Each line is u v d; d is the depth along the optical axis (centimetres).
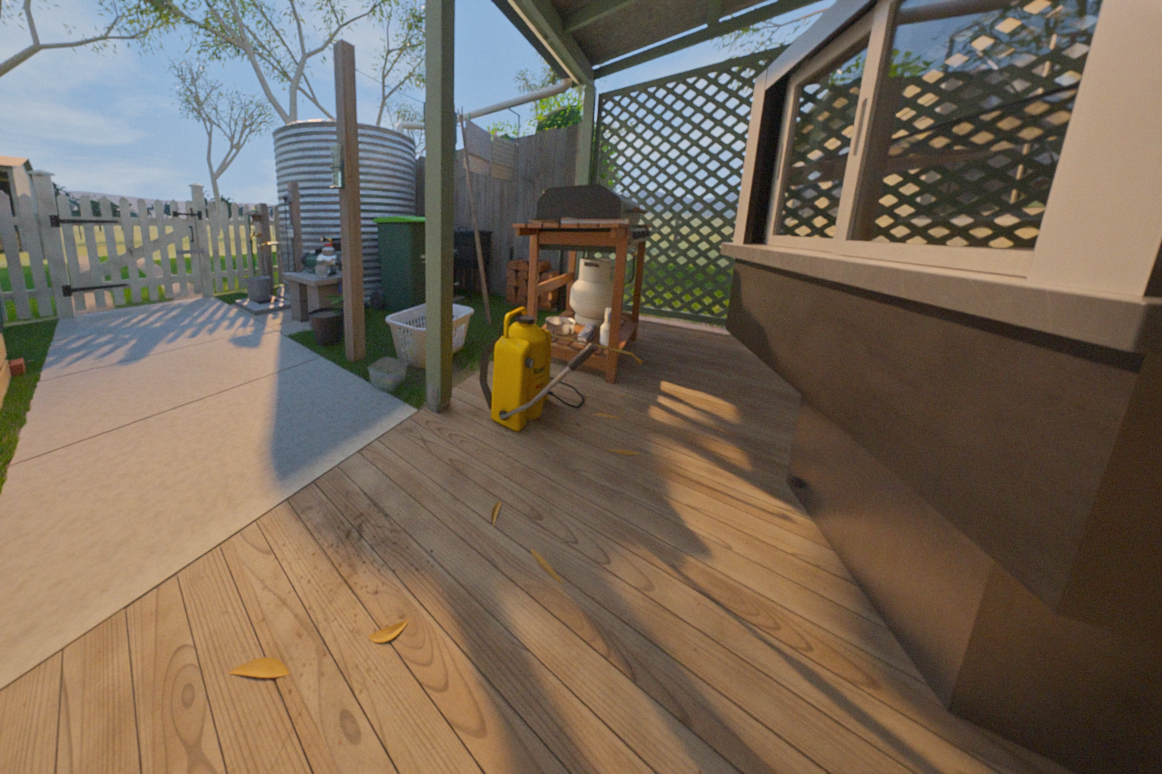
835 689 54.4
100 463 106.6
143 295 358.9
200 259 349.5
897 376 50.2
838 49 76.4
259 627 62.9
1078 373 31.5
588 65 255.2
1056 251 32.9
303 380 164.1
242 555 76.7
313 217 306.7
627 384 159.4
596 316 205.1
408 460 107.8
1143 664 42.3
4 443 116.4
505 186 343.4
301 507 89.8
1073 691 45.4
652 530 82.9
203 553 77.2
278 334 234.3
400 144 332.4
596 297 200.8
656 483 98.0
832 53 78.4
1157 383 27.6
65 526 84.2
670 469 103.7
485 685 54.9
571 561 75.2
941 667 53.1
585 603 66.8
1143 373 27.9
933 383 44.8
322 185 300.4
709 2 196.7
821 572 72.8
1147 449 28.2
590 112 271.1
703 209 236.4
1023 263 37.6
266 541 80.5
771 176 108.2
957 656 51.0
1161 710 42.0
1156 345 25.7
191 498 92.8
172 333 236.8
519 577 71.8
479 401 144.1
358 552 77.4
